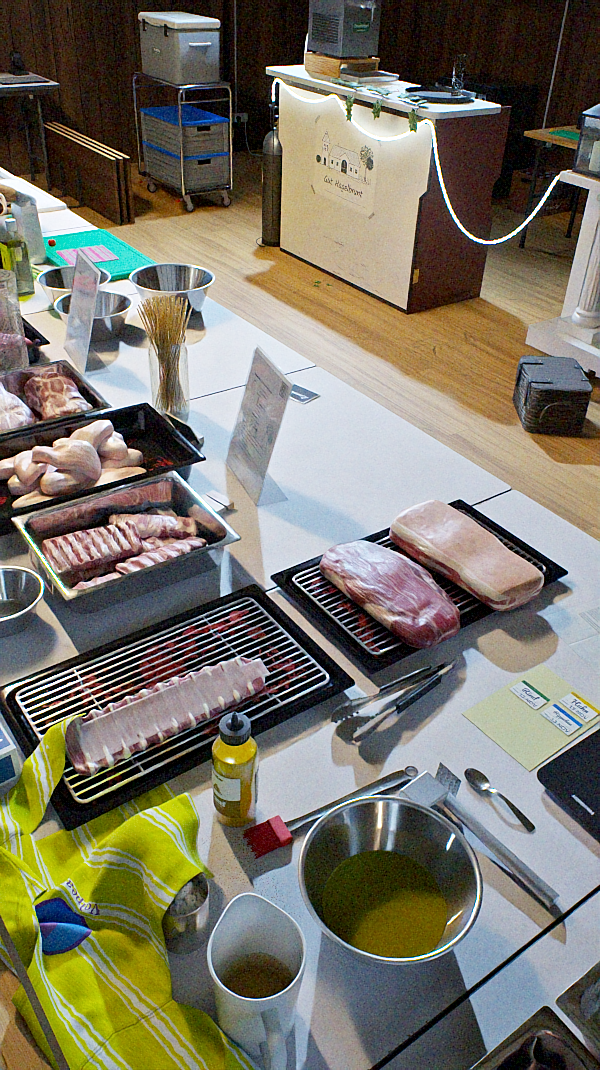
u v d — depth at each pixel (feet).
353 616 5.385
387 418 7.565
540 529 6.271
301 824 4.114
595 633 5.367
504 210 22.313
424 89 15.216
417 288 15.906
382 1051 3.331
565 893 3.911
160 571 5.415
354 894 3.805
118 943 3.584
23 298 9.476
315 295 16.710
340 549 5.653
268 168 18.120
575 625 5.421
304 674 4.854
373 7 15.456
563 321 13.935
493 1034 3.400
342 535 6.102
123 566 5.504
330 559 5.561
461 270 16.355
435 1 23.975
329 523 6.216
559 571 5.763
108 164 19.109
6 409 6.927
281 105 17.141
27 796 4.191
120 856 3.700
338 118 15.890
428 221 15.224
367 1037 3.370
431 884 3.861
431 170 14.469
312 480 6.680
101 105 23.364
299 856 3.656
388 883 3.856
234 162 25.299
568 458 11.985
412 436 7.321
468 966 3.617
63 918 3.646
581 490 11.315
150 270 9.468
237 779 3.883
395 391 13.455
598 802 4.256
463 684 4.958
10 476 6.456
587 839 4.148
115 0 22.238
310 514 6.299
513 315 16.307
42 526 5.779
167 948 3.600
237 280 17.201
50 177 22.116
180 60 19.061
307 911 3.786
